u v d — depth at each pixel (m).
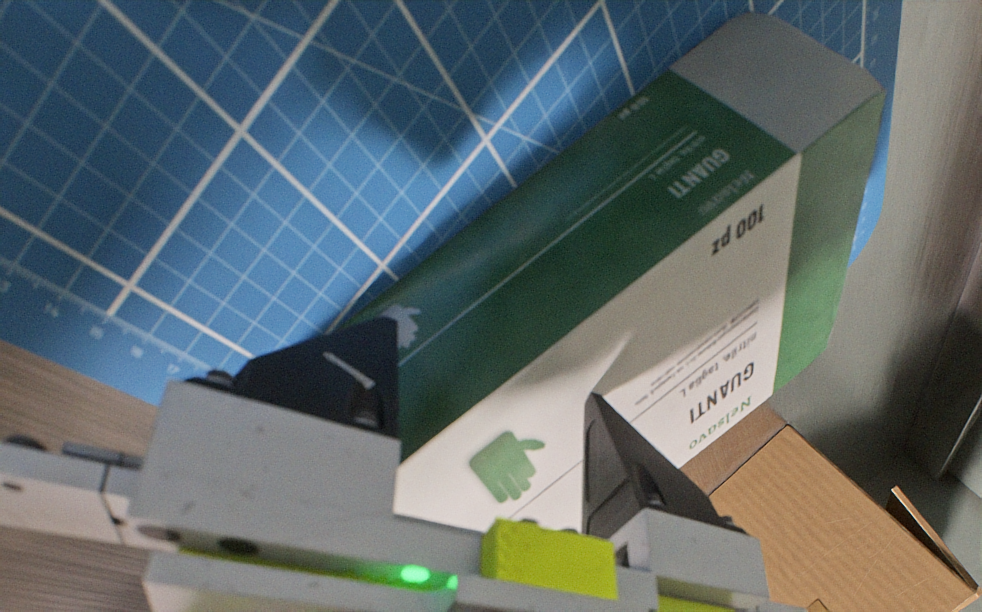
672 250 0.176
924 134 0.314
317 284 0.184
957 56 0.284
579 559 0.126
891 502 0.483
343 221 0.175
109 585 0.224
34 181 0.131
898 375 0.571
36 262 0.142
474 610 0.113
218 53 0.134
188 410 0.107
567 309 0.178
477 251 0.192
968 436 0.720
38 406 0.167
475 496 0.207
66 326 0.154
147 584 0.095
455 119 0.172
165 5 0.124
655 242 0.178
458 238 0.196
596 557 0.129
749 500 0.498
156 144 0.139
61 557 0.204
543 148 0.194
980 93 0.316
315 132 0.155
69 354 0.159
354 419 0.130
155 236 0.151
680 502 0.173
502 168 0.191
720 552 0.167
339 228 0.176
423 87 0.162
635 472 0.175
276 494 0.110
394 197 0.178
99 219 0.143
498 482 0.209
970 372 0.573
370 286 0.194
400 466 0.175
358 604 0.110
